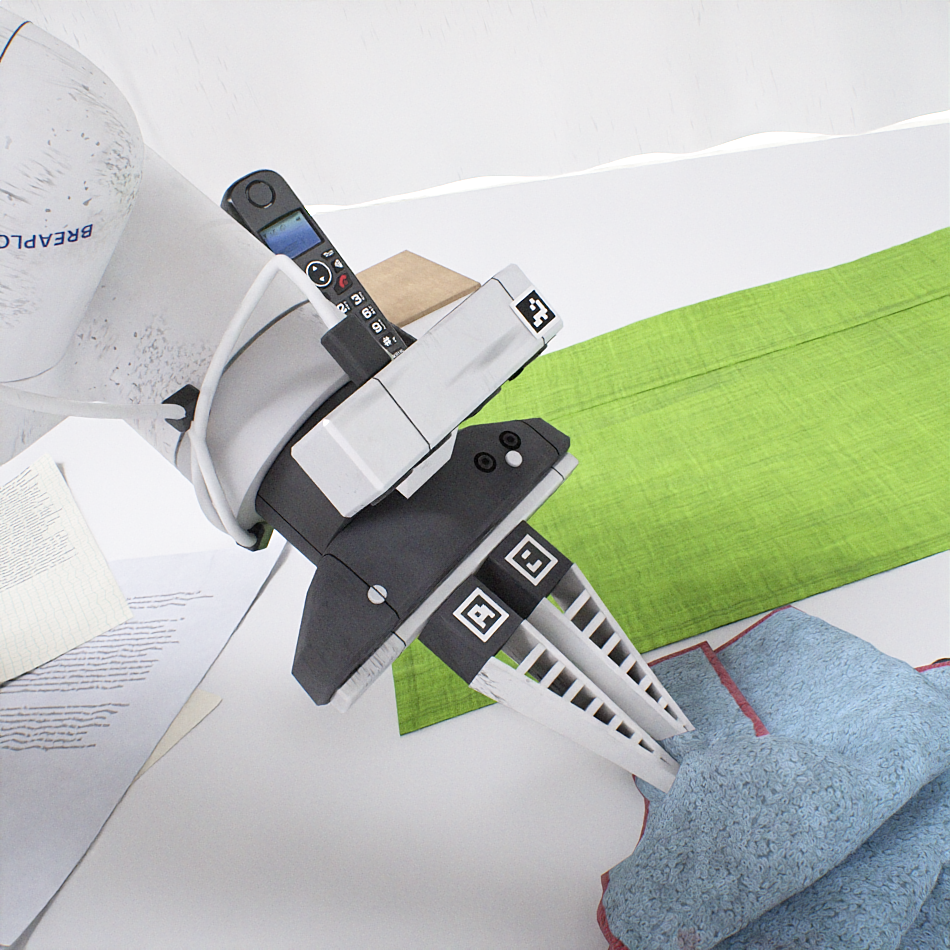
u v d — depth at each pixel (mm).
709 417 692
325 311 365
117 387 415
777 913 364
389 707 566
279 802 534
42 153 322
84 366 413
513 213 1103
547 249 999
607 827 463
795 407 672
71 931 505
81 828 559
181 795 559
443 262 1051
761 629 511
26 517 876
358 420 346
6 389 317
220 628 668
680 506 627
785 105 1043
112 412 352
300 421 399
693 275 866
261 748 570
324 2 1184
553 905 440
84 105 335
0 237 328
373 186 1270
